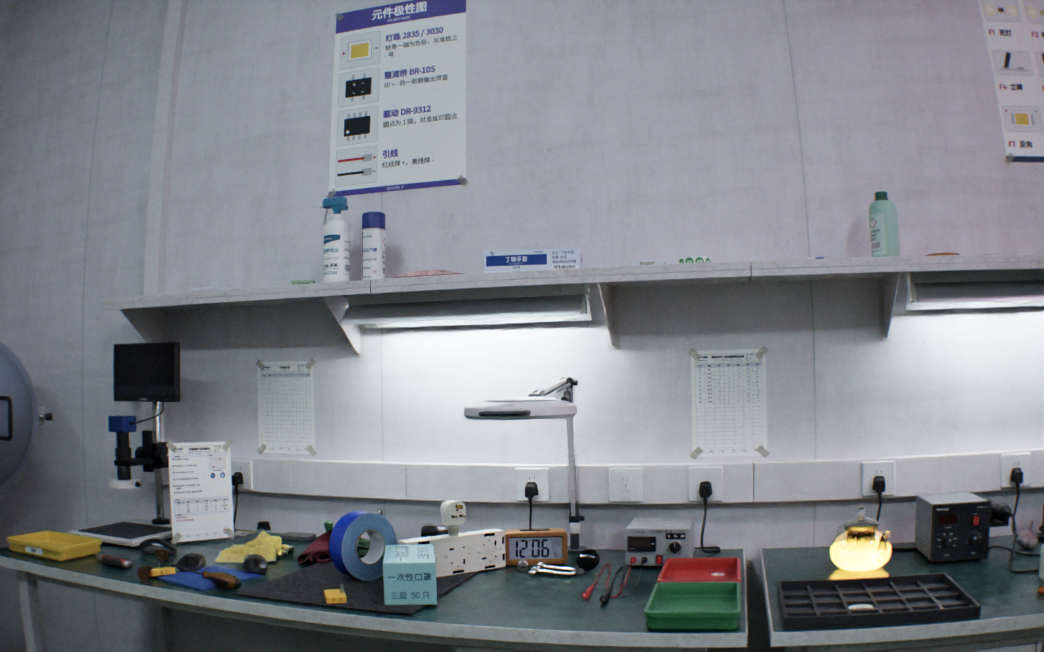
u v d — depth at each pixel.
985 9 1.919
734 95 2.101
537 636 1.381
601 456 2.142
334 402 2.344
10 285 2.738
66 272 2.655
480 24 2.297
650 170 2.150
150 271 2.500
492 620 1.447
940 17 1.956
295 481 2.320
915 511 1.920
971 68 1.930
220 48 2.534
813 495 1.957
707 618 1.321
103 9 2.706
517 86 2.257
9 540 1.793
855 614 1.267
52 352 2.654
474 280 1.993
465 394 2.245
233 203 2.475
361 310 2.136
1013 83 1.894
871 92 2.004
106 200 2.622
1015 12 1.894
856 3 2.022
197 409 2.468
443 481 2.206
